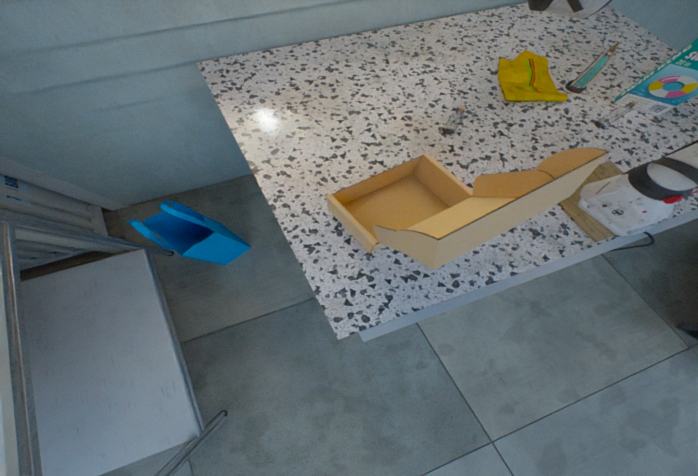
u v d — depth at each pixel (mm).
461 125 750
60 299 1126
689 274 1515
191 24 762
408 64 839
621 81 844
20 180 1135
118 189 1370
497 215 278
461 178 682
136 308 1123
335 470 1123
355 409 1209
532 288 1451
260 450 1140
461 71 835
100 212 1432
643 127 772
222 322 1328
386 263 589
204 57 864
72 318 1099
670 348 1359
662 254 1557
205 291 1383
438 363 1294
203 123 1133
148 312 1119
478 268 592
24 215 1072
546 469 1150
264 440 1154
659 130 770
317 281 568
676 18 1535
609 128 766
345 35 960
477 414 1219
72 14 661
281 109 749
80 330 1083
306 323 1341
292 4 799
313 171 674
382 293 564
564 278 1479
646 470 1162
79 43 725
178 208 1175
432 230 450
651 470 1162
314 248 596
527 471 1145
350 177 671
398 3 908
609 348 1348
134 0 675
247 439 1153
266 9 789
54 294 1132
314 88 784
